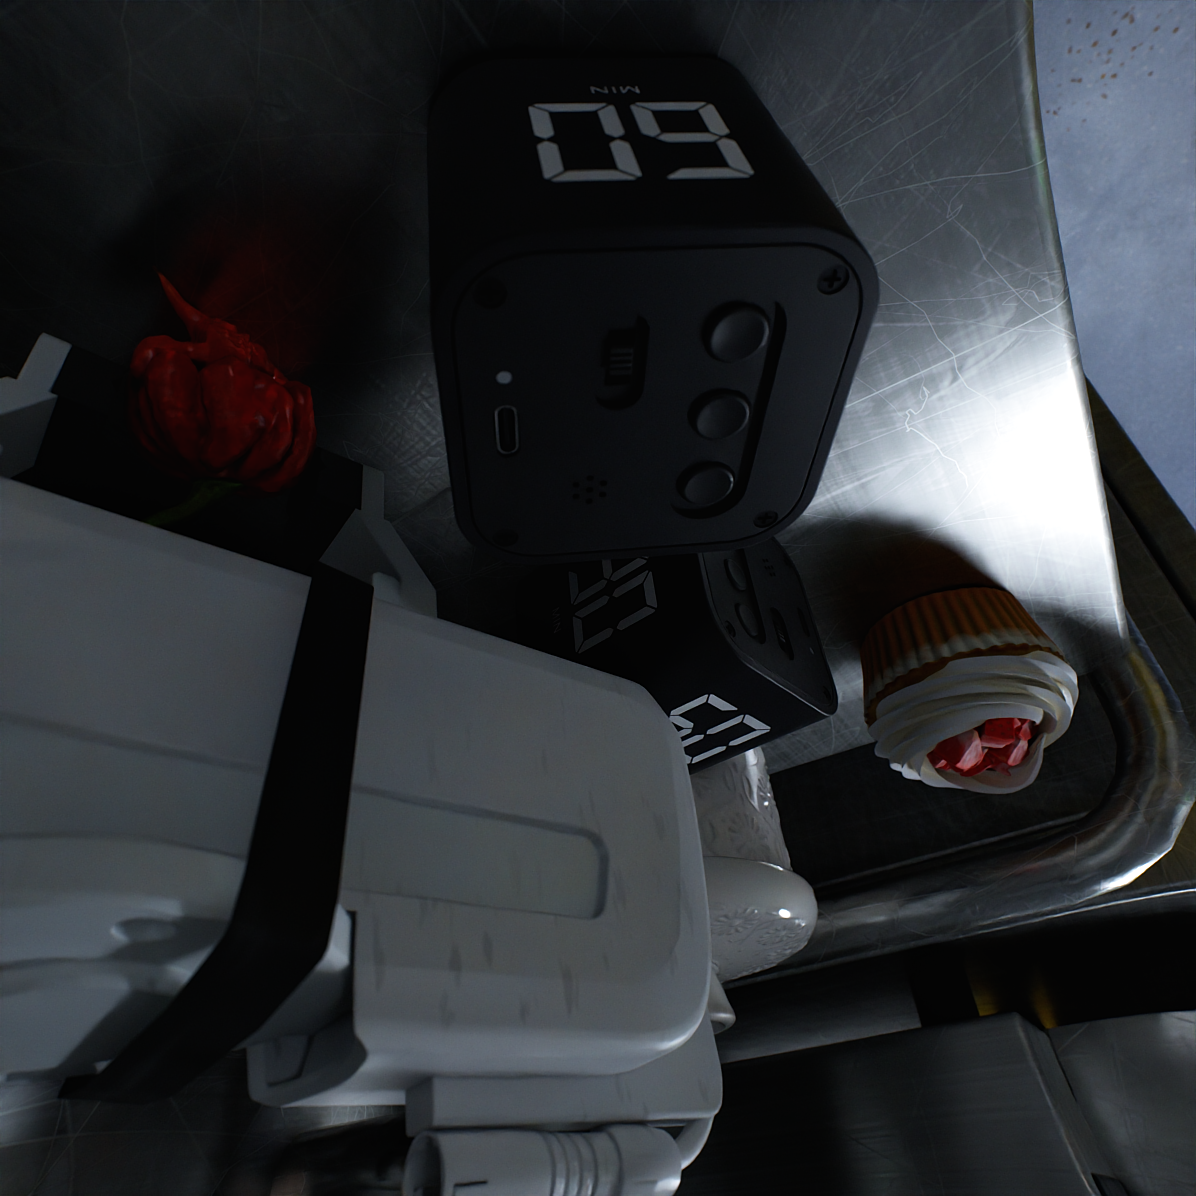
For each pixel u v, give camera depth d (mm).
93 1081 108
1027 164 161
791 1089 453
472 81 132
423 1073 115
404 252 166
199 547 131
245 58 136
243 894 88
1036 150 160
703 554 197
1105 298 1192
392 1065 109
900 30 141
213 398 154
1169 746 299
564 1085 127
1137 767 301
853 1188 417
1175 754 297
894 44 142
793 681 202
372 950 107
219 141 146
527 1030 115
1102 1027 467
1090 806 406
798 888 252
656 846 151
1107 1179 406
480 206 106
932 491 235
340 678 123
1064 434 221
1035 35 915
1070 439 223
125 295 168
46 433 148
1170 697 309
